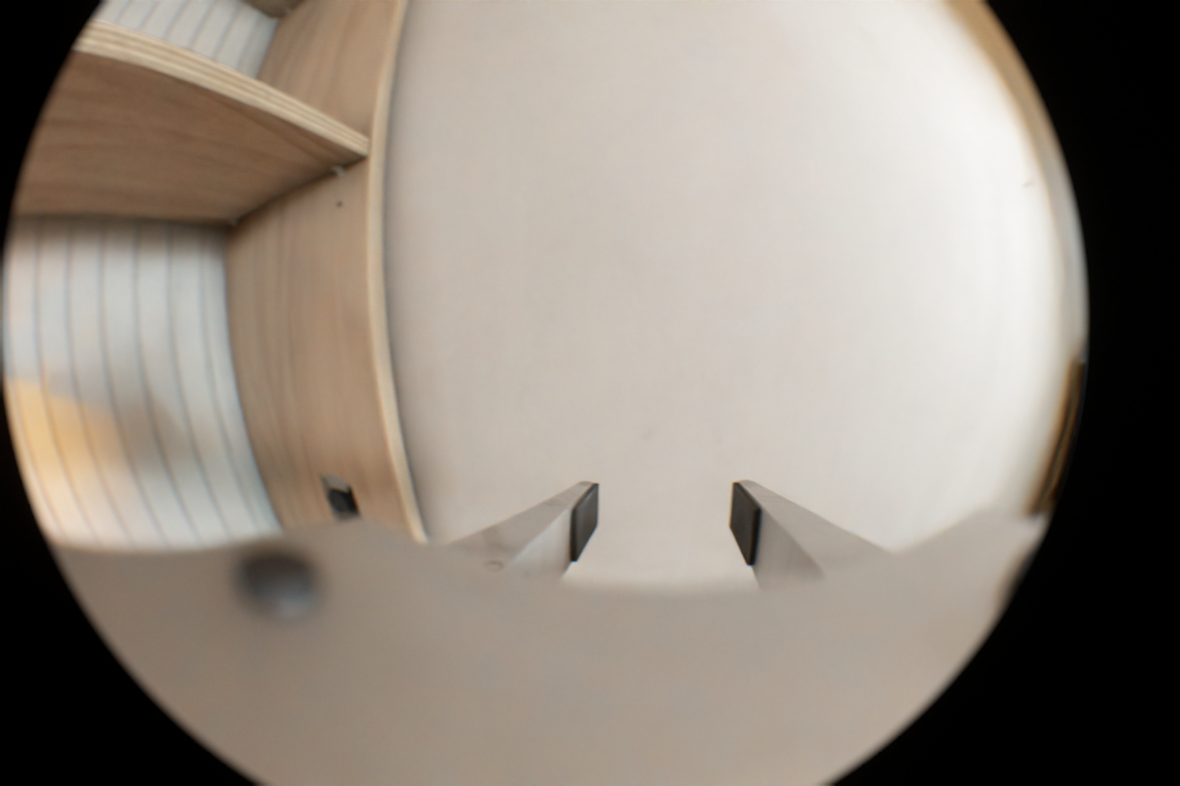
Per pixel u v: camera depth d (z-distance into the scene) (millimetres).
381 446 248
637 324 221
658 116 203
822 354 191
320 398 260
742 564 215
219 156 142
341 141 192
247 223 274
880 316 174
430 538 282
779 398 202
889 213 163
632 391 226
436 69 236
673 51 193
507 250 236
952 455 144
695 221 206
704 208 204
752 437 209
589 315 228
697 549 224
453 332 251
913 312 163
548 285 232
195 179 152
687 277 211
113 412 116
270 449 297
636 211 214
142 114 55
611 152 214
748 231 198
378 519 261
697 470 220
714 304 208
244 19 197
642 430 227
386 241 259
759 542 61
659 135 205
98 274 104
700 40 186
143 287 171
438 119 239
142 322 170
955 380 146
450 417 259
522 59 219
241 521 261
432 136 242
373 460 252
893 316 170
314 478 279
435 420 263
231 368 302
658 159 207
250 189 215
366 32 221
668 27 190
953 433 145
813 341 193
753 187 194
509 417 248
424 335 257
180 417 212
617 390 228
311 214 245
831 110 166
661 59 196
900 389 171
